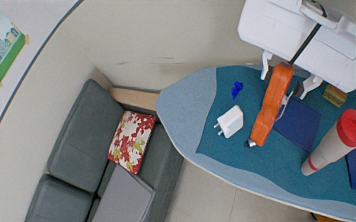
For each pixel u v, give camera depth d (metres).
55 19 0.783
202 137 0.405
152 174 0.870
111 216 0.833
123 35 0.667
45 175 0.720
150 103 0.903
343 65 0.140
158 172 0.862
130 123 0.982
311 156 0.217
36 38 0.702
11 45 0.583
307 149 0.272
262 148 0.326
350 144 0.123
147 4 0.480
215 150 0.374
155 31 0.569
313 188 0.242
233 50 0.483
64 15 0.715
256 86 0.400
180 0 0.423
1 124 0.581
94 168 0.949
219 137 0.385
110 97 1.041
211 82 0.475
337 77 0.151
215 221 0.984
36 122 0.765
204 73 0.504
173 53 0.629
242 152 0.343
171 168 0.918
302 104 0.315
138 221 0.750
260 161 0.316
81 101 0.867
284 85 0.197
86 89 0.892
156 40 0.608
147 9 0.498
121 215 0.810
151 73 0.833
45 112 0.812
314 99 0.311
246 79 0.424
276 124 0.326
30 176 0.741
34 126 0.755
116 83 1.188
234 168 0.336
